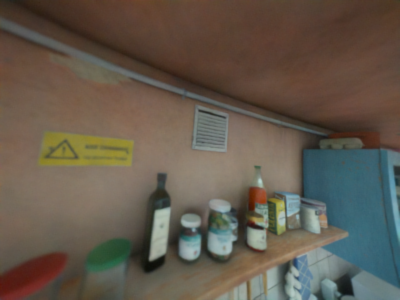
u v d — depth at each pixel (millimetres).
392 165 797
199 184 601
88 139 415
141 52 452
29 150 365
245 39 379
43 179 374
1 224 347
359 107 788
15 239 356
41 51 385
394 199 772
